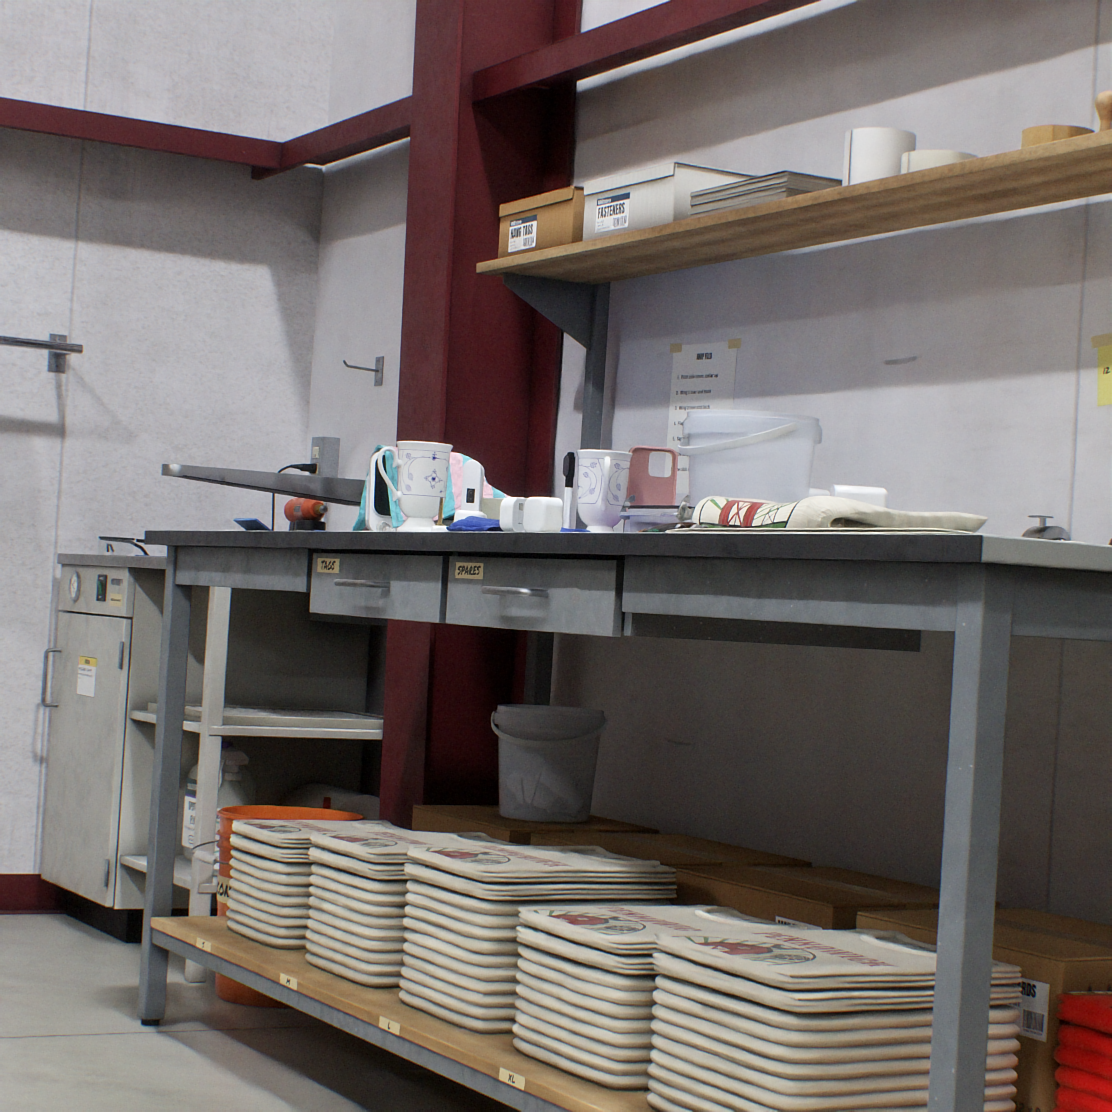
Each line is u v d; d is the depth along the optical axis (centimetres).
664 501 354.1
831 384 398.1
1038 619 231.7
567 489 350.4
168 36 573.7
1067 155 307.8
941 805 365.4
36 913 554.6
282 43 588.5
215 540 397.9
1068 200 348.9
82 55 563.1
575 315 456.8
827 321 400.3
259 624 530.8
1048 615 232.4
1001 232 361.8
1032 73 357.9
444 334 466.5
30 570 558.2
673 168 395.0
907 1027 269.4
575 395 474.6
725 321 428.0
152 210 572.2
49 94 559.3
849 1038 264.4
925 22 381.9
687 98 444.5
